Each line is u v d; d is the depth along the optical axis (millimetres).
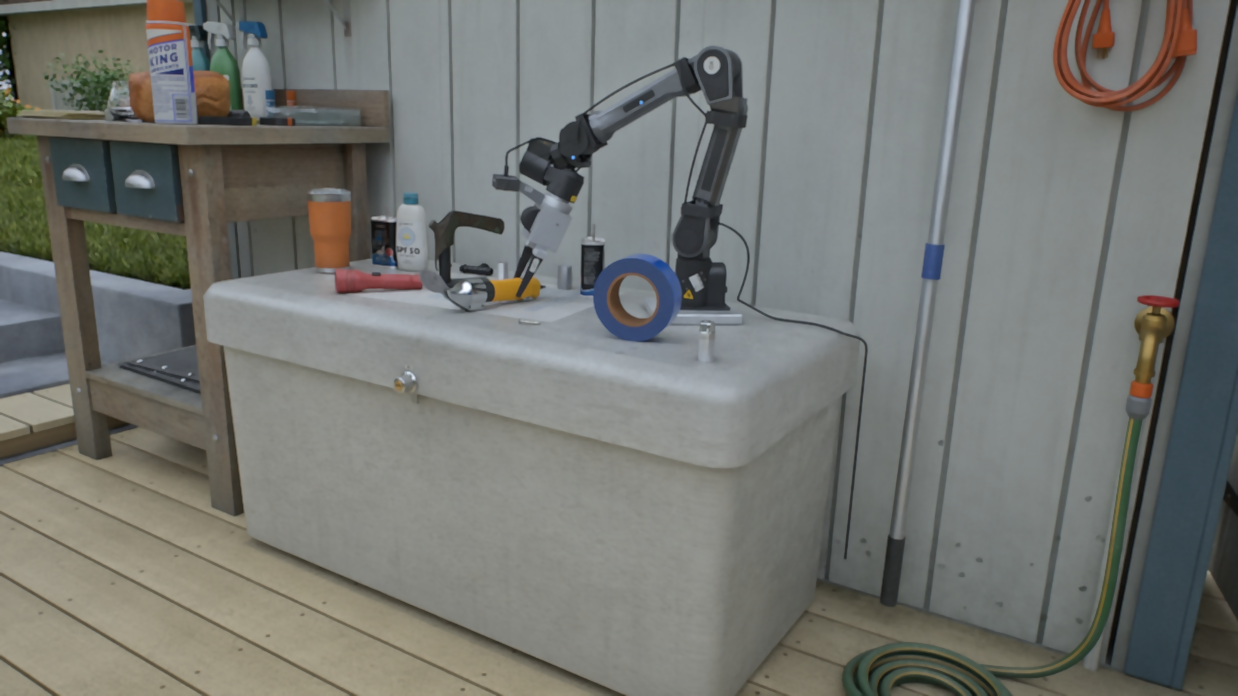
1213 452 1415
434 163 2205
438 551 1598
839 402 1632
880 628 1680
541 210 1597
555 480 1407
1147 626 1518
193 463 2369
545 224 1603
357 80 2291
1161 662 1517
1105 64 1404
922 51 1545
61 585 1753
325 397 1675
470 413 1476
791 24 1659
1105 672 1562
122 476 2275
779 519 1459
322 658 1542
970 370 1608
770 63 1705
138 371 2297
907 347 1661
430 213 2246
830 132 1659
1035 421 1565
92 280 2992
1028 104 1473
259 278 1829
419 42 2154
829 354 1464
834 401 1599
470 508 1527
